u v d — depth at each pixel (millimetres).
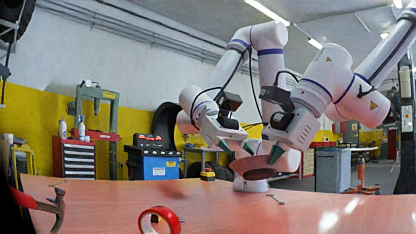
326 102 713
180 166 4670
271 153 676
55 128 2678
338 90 725
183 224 719
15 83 2119
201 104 866
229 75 1260
